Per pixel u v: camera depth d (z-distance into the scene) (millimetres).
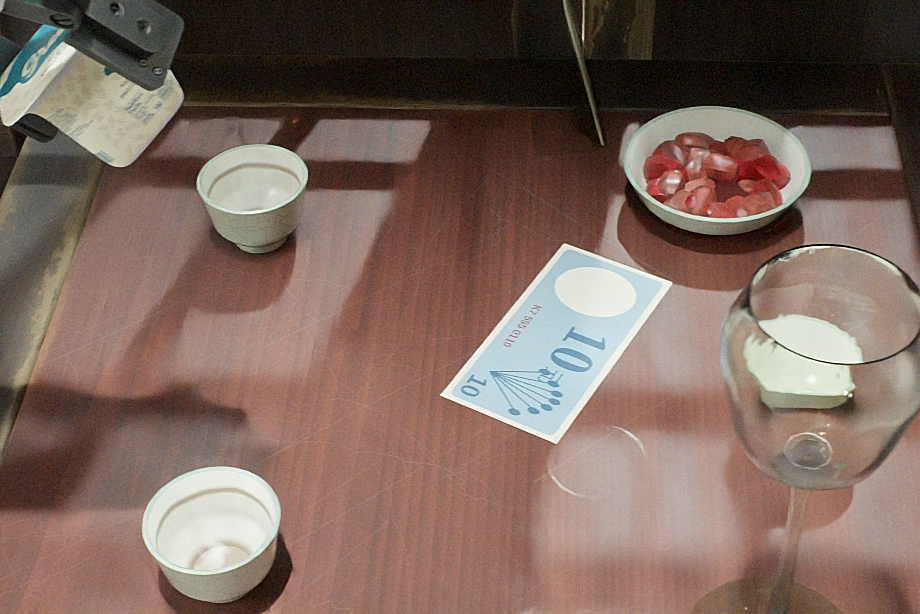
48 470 821
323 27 1199
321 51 1214
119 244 949
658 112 1027
